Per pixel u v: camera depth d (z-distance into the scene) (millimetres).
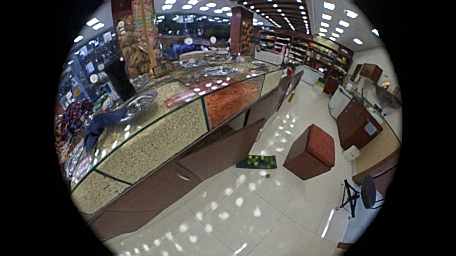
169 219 492
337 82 2233
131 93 274
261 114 827
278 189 750
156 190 313
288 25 2260
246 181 837
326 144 569
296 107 1799
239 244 382
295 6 806
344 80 1864
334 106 1581
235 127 819
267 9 1435
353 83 1262
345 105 1216
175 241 336
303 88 2790
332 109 1652
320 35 1832
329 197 523
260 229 479
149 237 274
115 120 163
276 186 776
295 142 1014
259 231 465
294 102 1948
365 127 483
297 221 460
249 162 911
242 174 891
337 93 1571
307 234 311
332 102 1784
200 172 555
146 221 338
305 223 415
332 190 569
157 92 275
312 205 536
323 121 1511
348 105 1086
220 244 382
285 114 1598
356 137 690
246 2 1238
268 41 3970
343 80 1918
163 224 436
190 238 395
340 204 383
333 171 747
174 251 248
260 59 1067
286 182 792
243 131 459
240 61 544
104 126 137
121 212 146
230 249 344
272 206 632
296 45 3059
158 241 279
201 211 609
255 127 510
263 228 483
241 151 684
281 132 1293
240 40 2533
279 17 1778
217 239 419
